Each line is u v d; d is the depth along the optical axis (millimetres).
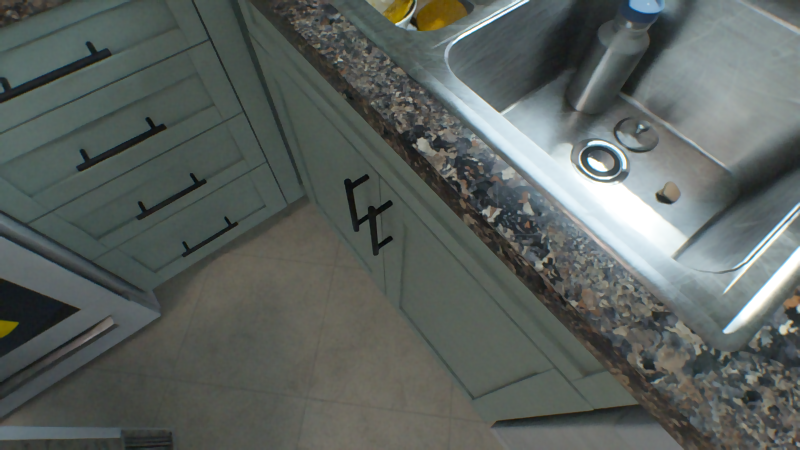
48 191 765
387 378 1156
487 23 486
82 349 1072
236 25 764
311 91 651
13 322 774
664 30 586
